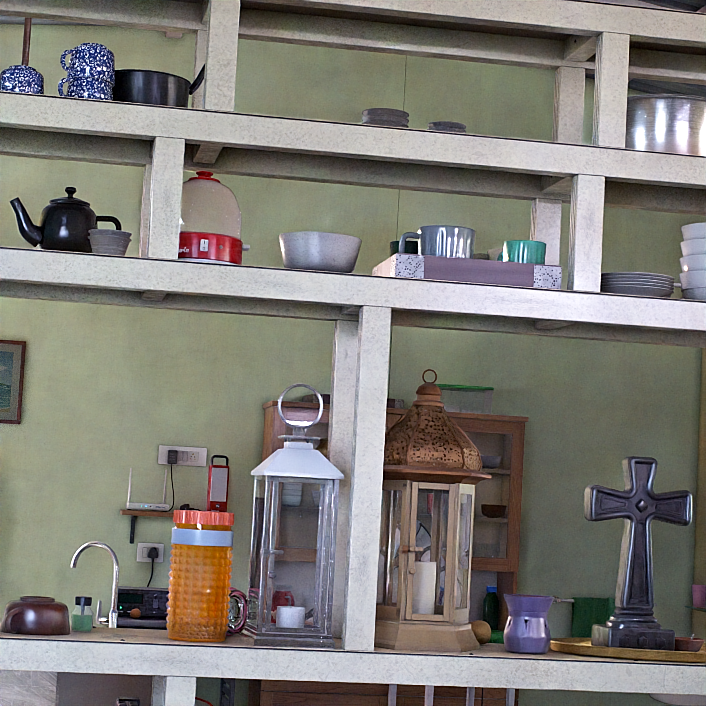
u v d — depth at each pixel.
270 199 8.328
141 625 7.635
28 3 3.249
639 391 8.583
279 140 3.048
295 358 8.292
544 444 8.477
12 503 8.011
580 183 3.140
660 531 8.549
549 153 3.134
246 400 8.236
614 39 3.172
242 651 2.971
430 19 3.151
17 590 7.986
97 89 3.046
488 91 8.559
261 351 8.266
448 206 8.480
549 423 8.490
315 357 8.310
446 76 8.527
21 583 7.991
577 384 8.529
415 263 3.093
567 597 8.441
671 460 8.585
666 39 3.199
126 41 8.262
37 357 8.079
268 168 3.306
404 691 7.843
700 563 8.481
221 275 3.013
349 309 3.224
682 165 3.177
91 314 8.138
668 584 8.536
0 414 8.024
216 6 3.046
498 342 8.474
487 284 3.096
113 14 3.275
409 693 7.846
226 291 3.012
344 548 3.278
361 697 7.807
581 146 3.147
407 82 8.490
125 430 8.126
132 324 8.168
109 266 2.980
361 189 8.410
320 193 8.373
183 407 8.181
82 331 8.125
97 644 2.929
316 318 3.310
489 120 8.549
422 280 3.076
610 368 8.565
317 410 7.969
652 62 3.458
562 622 8.428
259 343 8.267
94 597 8.045
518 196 3.395
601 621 8.361
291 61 8.396
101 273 2.976
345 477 3.288
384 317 3.058
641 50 3.456
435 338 8.420
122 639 2.955
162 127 3.013
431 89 8.509
